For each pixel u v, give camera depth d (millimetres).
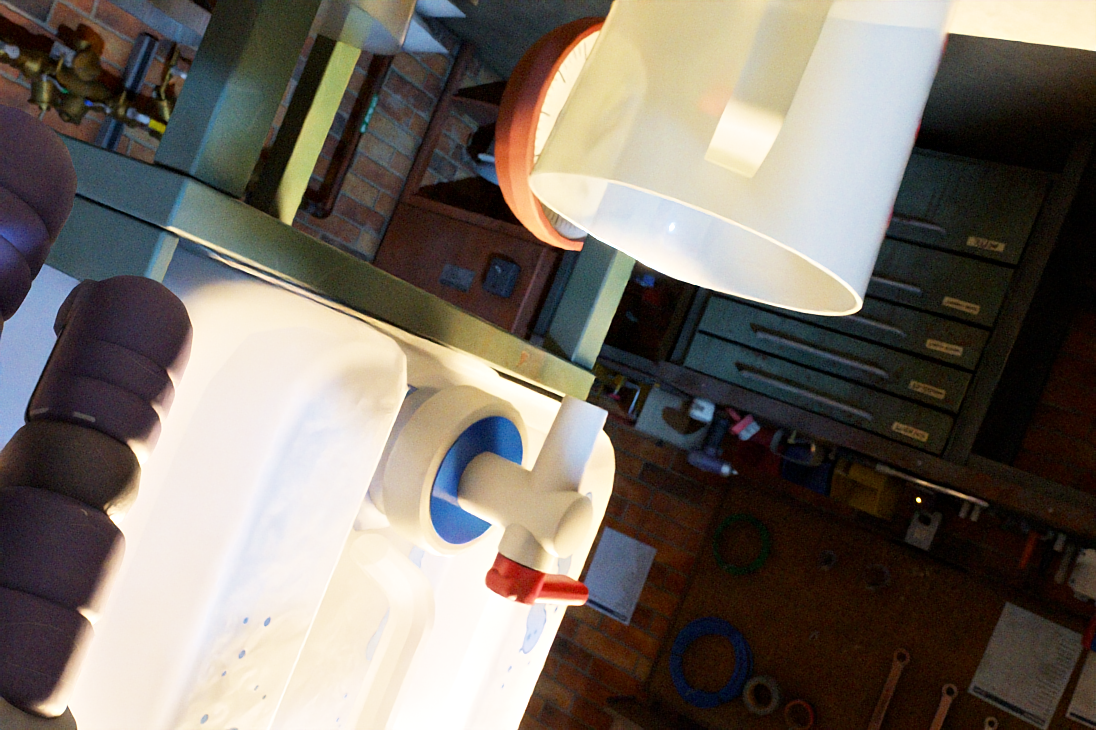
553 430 428
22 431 112
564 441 424
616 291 606
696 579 3382
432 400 441
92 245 379
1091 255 2925
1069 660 2787
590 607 3584
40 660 102
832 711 3081
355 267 430
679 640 3346
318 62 759
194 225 363
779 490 3325
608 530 3608
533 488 426
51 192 108
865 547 3125
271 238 391
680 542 3463
